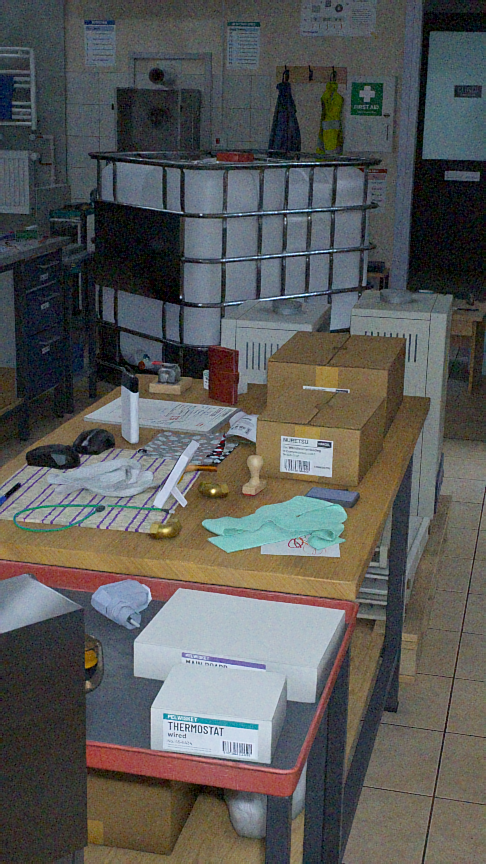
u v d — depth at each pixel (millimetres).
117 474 2205
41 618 803
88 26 7700
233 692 1417
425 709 3142
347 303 6371
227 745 1375
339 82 7407
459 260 10822
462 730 3043
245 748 1372
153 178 5917
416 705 3161
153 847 2194
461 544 4290
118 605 1701
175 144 7626
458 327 6342
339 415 2327
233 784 1325
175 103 7559
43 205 7199
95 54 7736
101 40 7704
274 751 1396
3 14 7779
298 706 1501
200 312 5815
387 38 7291
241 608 1658
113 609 1703
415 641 3241
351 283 6356
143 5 7587
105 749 1352
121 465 2299
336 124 7373
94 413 2711
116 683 1548
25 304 5254
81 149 7920
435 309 3853
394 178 7497
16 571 1852
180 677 1450
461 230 10764
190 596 1693
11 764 810
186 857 2190
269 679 1450
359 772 2509
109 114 7814
